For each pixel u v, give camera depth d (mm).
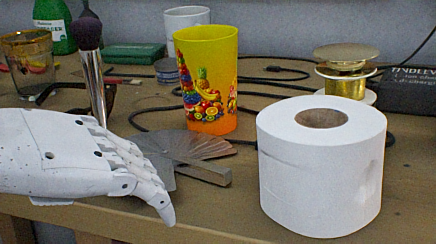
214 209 535
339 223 473
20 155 320
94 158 349
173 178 561
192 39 705
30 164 320
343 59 536
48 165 325
